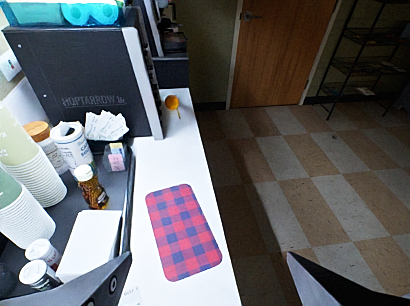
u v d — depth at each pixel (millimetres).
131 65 704
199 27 2111
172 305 492
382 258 1499
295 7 2114
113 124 779
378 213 1750
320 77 2673
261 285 1364
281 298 1316
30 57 647
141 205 675
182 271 542
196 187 729
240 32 2195
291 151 2249
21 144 525
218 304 495
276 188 1905
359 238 1597
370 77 2777
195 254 572
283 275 1408
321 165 2116
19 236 526
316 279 94
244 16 2093
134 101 789
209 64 2368
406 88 2740
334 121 2649
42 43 627
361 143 2365
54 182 638
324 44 2389
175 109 1061
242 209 1748
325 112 2786
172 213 656
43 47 634
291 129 2515
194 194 707
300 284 109
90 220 579
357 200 1835
